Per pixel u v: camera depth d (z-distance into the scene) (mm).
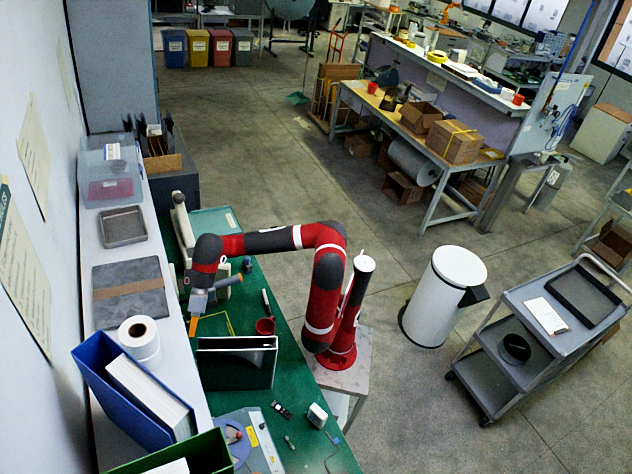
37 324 641
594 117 5663
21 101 802
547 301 1944
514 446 2142
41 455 497
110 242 1218
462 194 4136
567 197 4691
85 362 689
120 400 623
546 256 3652
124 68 2152
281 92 5818
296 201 3707
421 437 2128
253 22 9144
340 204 3783
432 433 2155
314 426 1339
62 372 738
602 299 2020
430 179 3715
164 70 5853
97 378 628
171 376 942
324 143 4736
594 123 5690
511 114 2967
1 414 409
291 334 1624
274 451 1216
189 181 2072
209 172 3859
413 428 2165
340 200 3836
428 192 4046
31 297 643
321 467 1233
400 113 3476
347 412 2059
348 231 3474
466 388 2272
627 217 3172
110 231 1292
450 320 2415
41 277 740
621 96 6399
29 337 591
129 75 2191
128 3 1942
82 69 2044
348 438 2070
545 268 3504
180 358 985
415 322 2553
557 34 6160
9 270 560
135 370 654
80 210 1352
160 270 1188
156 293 1112
